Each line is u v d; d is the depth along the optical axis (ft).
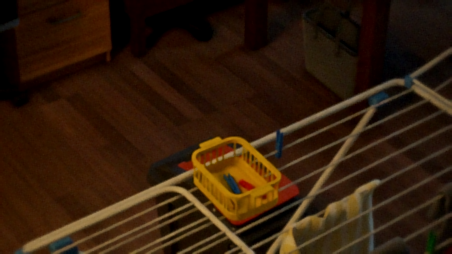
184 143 12.562
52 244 6.897
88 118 12.957
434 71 13.877
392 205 11.674
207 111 13.098
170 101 13.267
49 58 13.288
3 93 12.967
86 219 7.043
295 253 6.917
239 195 6.906
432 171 12.168
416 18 14.987
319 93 13.439
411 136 12.713
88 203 11.658
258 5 13.858
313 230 7.115
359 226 7.508
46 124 12.849
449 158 12.369
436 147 12.539
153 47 14.301
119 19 14.896
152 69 13.859
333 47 13.043
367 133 12.755
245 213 7.025
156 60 14.037
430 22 14.901
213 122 12.912
